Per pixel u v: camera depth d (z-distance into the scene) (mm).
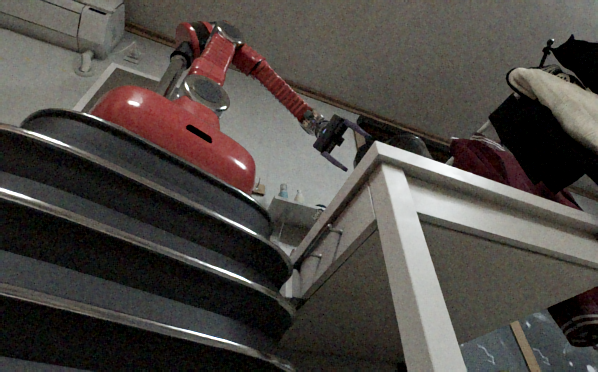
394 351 1021
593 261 637
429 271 424
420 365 353
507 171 1176
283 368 414
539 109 893
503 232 579
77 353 284
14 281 273
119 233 343
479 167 1036
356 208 592
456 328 876
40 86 1375
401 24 1899
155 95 566
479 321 840
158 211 409
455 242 571
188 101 718
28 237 304
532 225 637
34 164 346
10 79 1339
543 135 1073
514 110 1197
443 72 2119
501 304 763
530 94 983
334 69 2101
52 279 296
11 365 255
